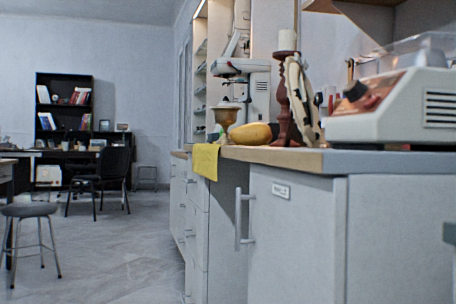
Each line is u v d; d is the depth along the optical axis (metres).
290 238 0.704
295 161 0.634
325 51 1.804
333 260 0.559
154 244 3.570
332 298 0.559
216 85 3.193
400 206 0.579
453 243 0.475
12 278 2.465
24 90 7.239
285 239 0.726
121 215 4.927
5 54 7.161
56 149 5.242
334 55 1.724
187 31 5.975
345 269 0.566
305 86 0.934
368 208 0.567
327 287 0.573
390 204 0.575
